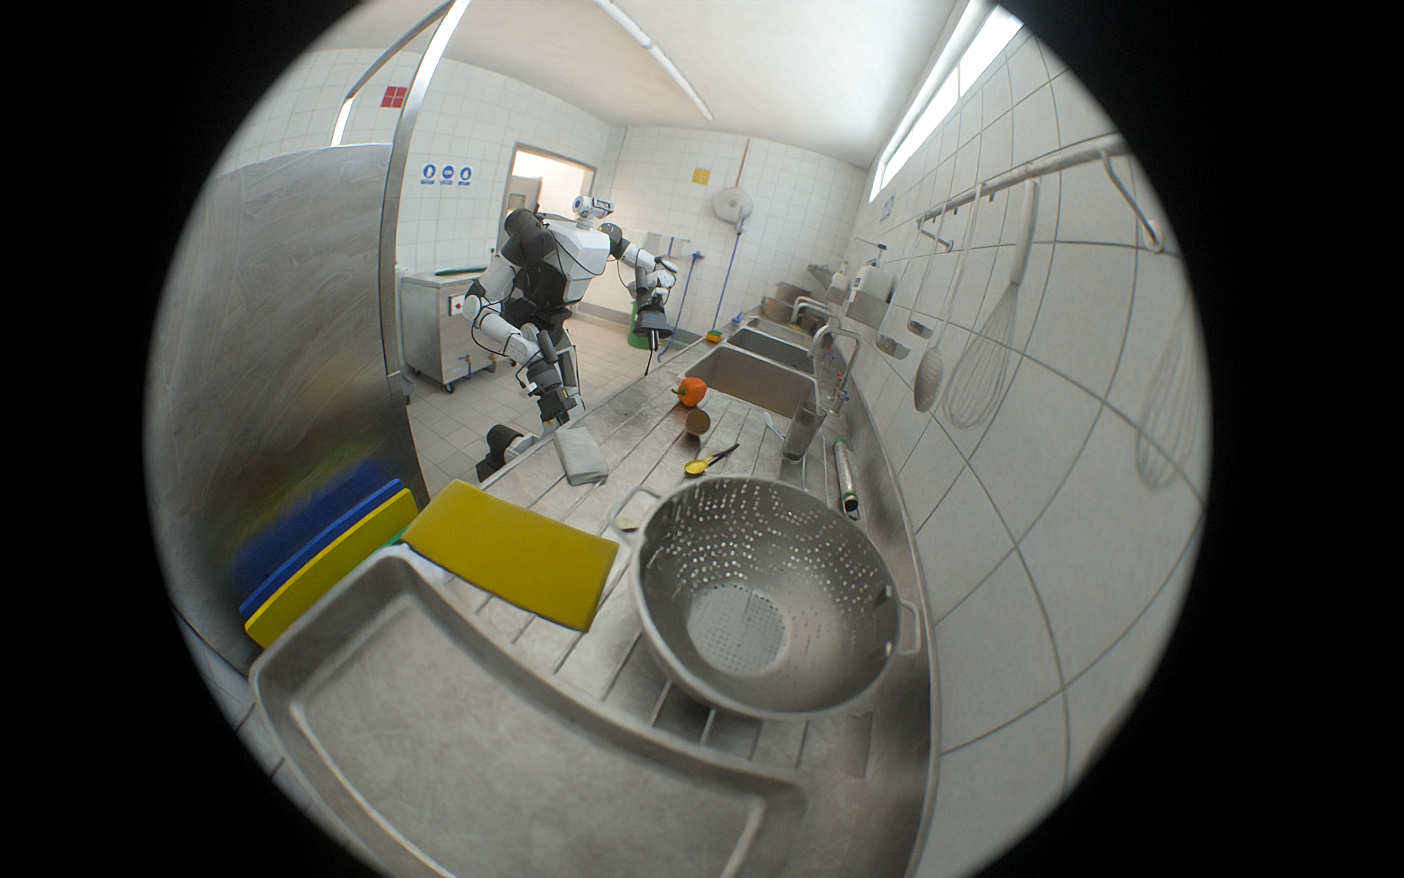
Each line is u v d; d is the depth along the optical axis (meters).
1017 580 0.206
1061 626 0.112
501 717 0.216
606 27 0.933
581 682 0.306
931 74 0.527
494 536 0.437
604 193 3.631
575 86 1.890
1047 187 0.169
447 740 0.168
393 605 0.262
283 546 0.287
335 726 0.098
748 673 0.356
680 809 0.171
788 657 0.360
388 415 0.534
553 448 0.663
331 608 0.179
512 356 0.834
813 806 0.141
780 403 1.667
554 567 0.426
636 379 1.027
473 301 0.823
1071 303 0.181
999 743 0.092
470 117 1.545
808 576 0.449
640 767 0.209
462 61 1.002
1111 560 0.080
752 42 0.984
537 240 0.775
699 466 0.722
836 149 2.314
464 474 1.653
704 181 3.199
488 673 0.252
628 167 3.369
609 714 0.213
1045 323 0.243
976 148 0.374
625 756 0.216
